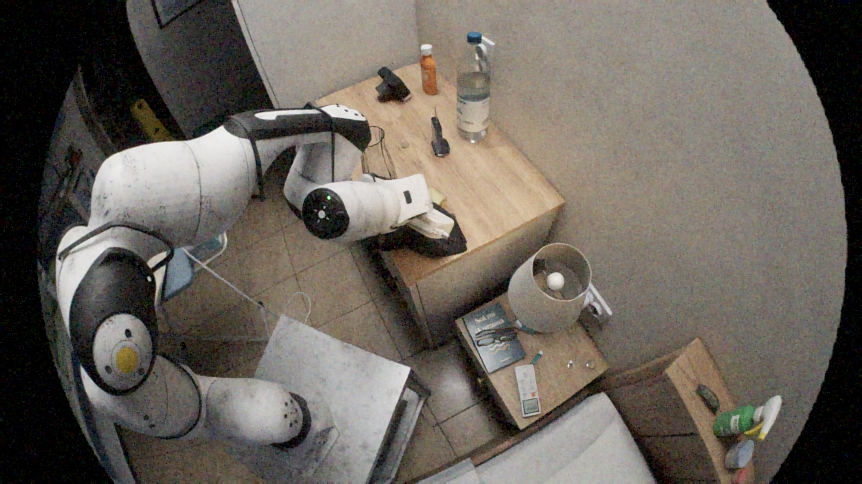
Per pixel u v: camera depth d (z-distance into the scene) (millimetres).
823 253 184
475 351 977
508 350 952
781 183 254
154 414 210
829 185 142
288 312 1579
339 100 1061
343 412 709
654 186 518
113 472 660
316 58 978
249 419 360
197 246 706
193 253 711
